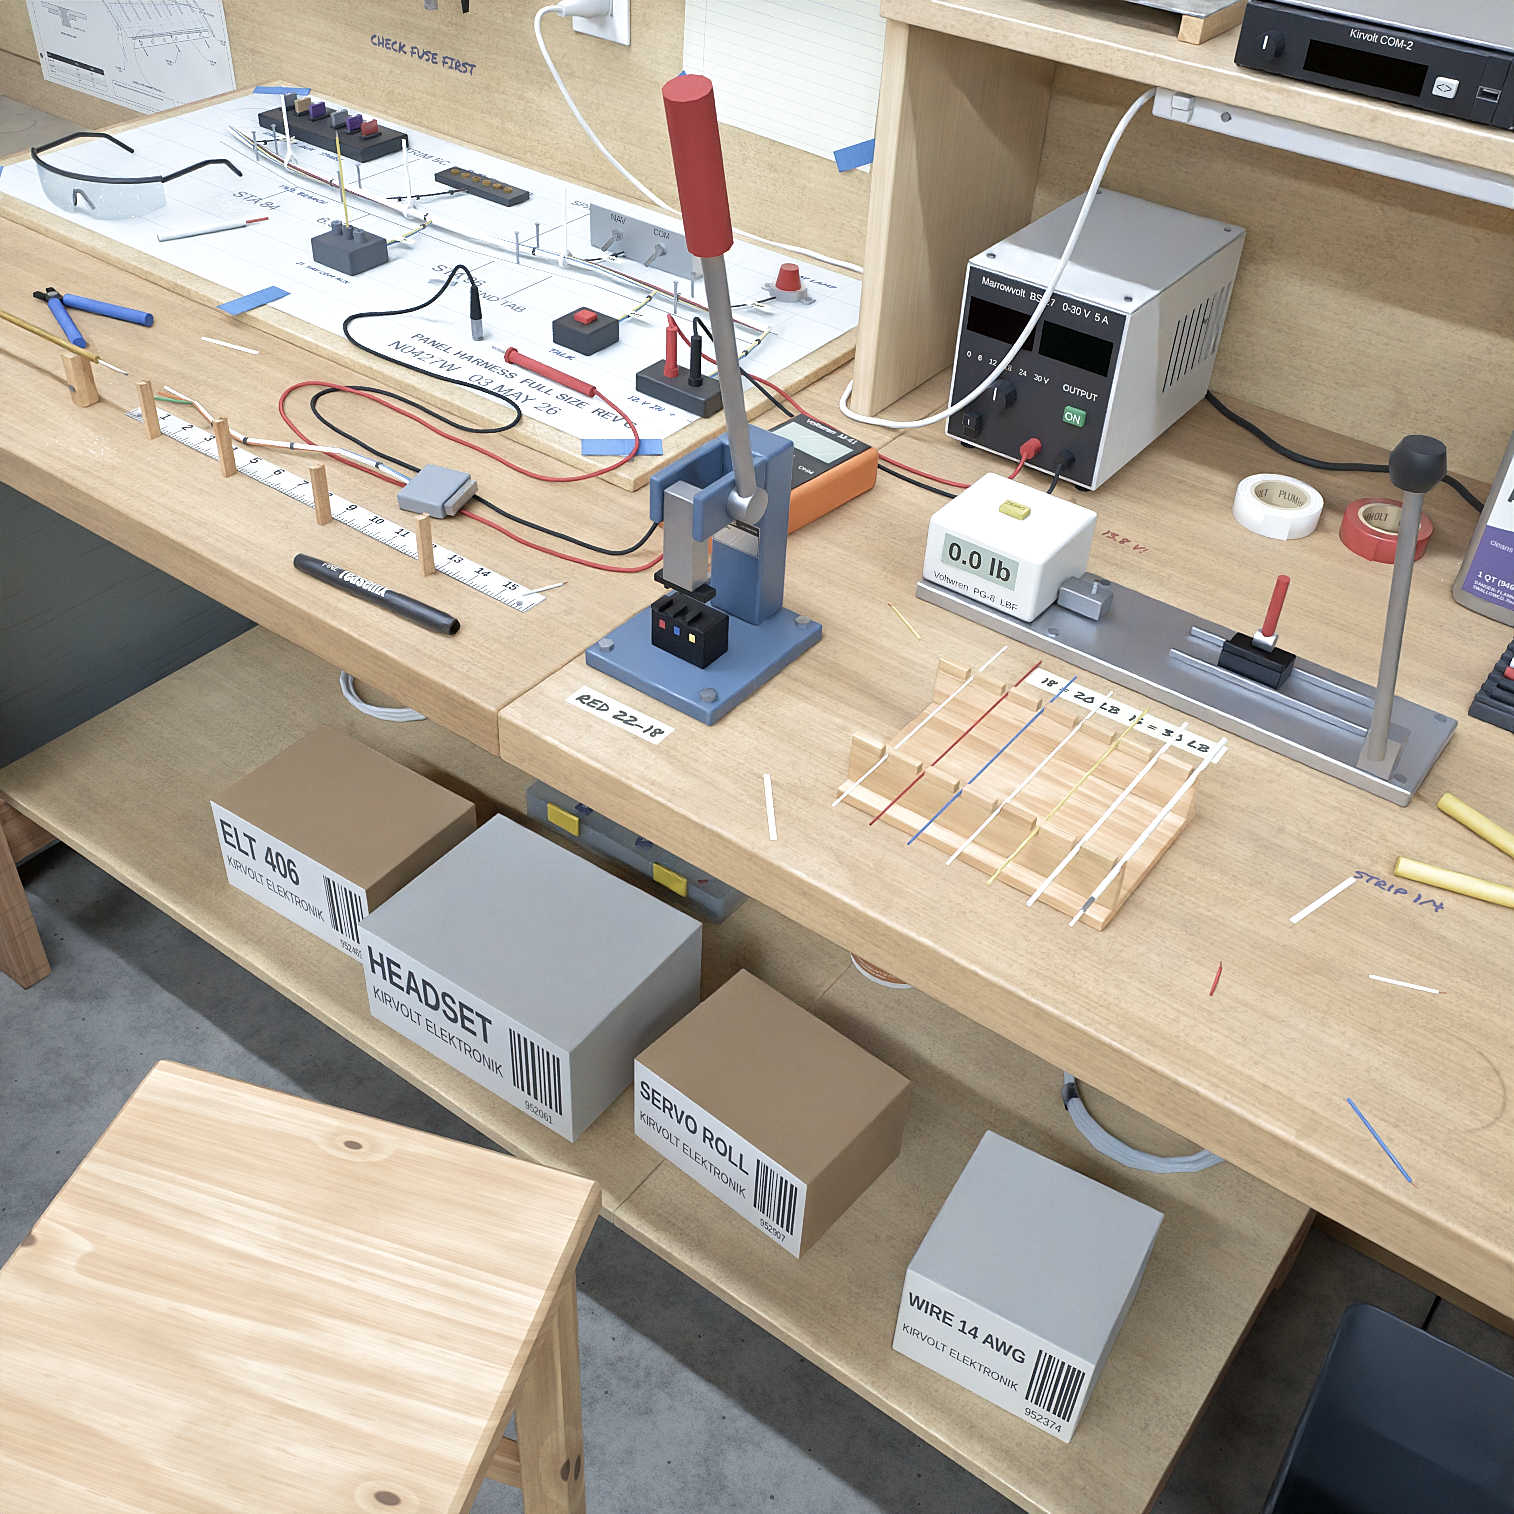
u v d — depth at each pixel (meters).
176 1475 0.869
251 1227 0.988
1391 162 0.955
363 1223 0.994
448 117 1.721
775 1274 1.400
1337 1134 0.758
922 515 1.171
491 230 1.502
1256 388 1.328
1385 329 1.241
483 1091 1.536
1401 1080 0.785
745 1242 1.423
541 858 1.599
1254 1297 1.406
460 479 1.143
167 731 1.923
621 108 1.576
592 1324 1.648
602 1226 1.737
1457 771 0.973
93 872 2.111
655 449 1.200
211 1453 0.879
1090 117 1.297
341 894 1.599
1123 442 1.201
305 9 1.768
